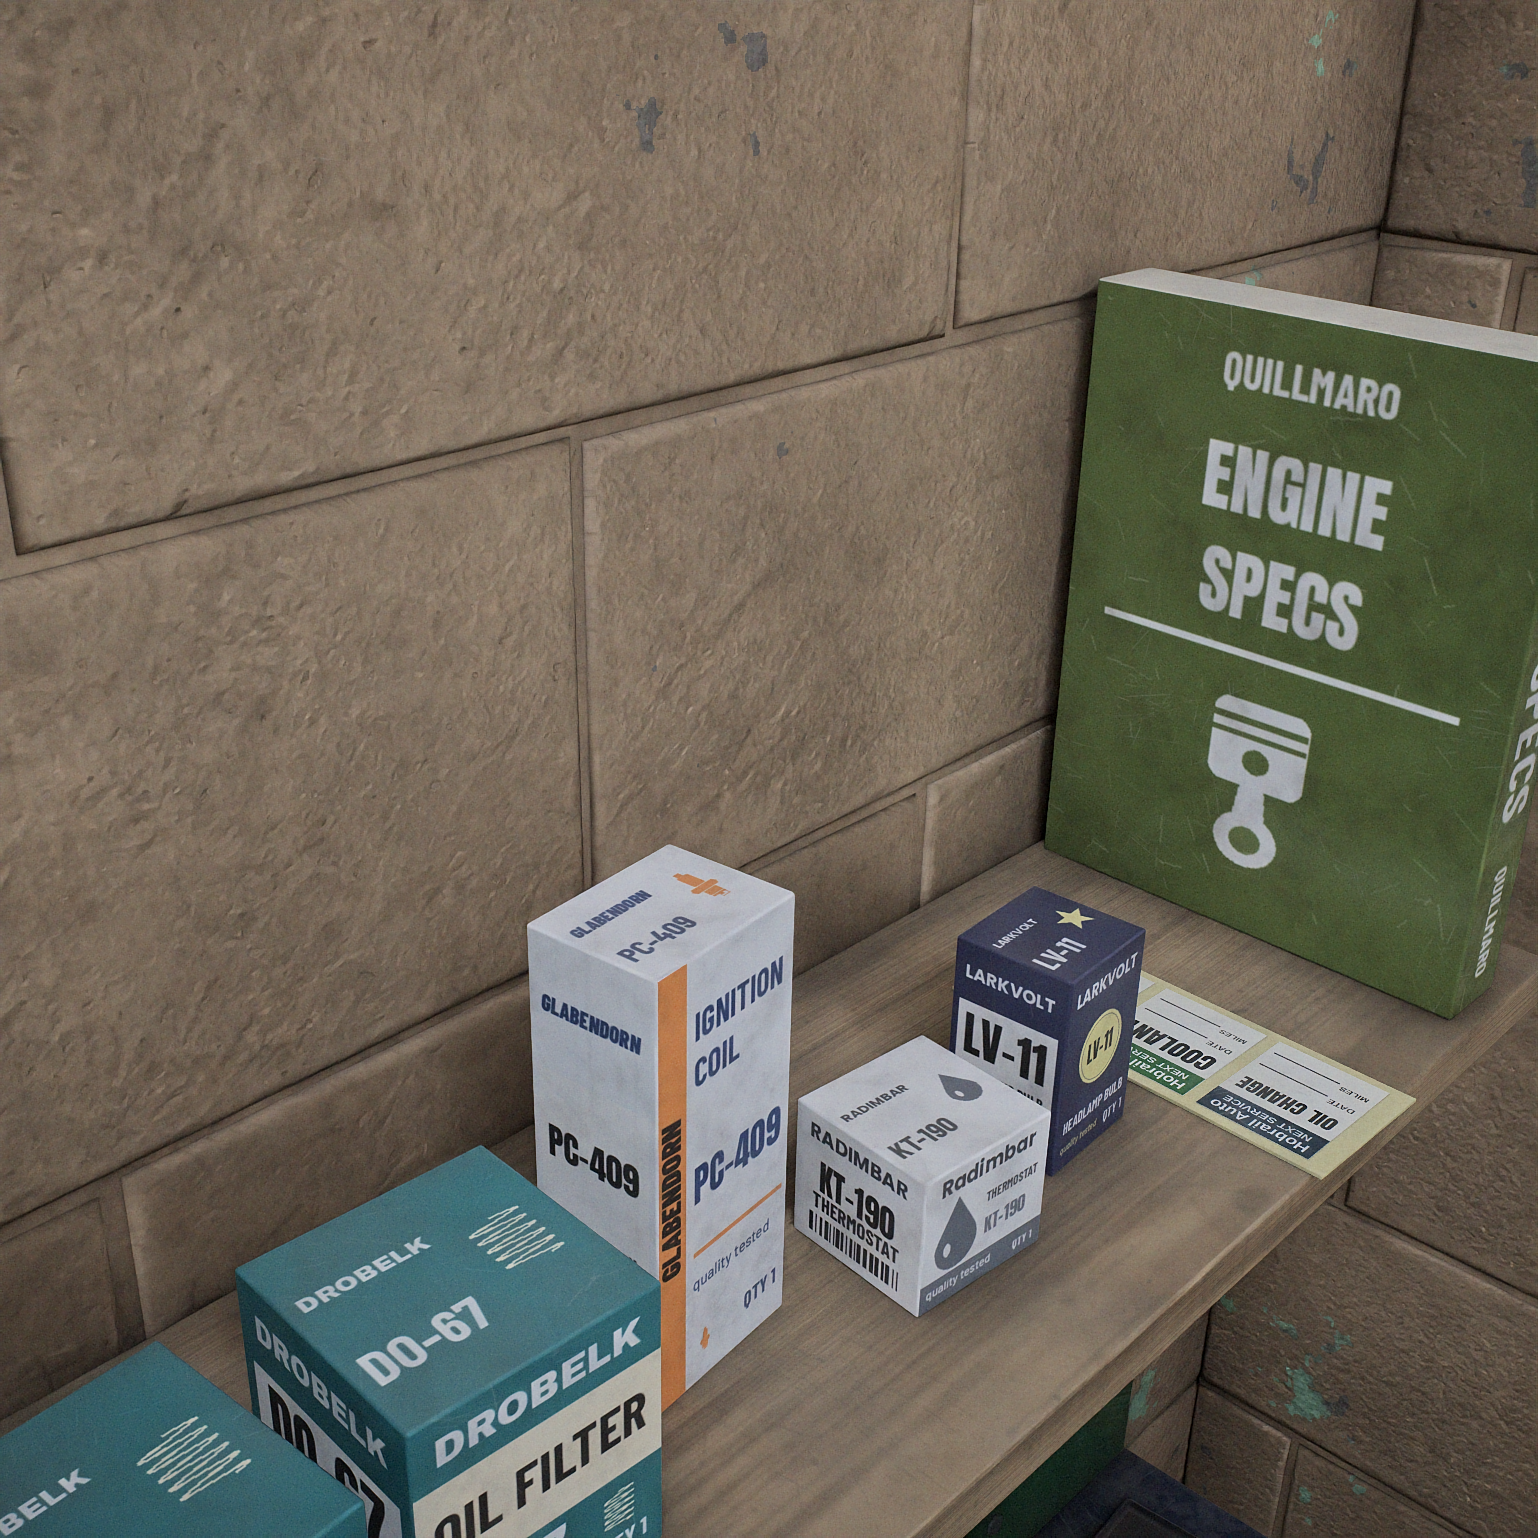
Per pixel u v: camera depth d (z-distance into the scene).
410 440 0.586
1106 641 0.871
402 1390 0.468
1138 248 0.851
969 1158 0.621
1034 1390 0.603
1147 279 0.815
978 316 0.780
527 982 0.708
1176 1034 0.786
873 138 0.699
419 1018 0.668
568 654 0.666
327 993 0.633
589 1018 0.544
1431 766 0.773
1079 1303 0.640
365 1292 0.500
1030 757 0.921
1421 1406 1.235
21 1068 0.554
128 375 0.510
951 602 0.829
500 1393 0.474
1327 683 0.796
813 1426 0.588
